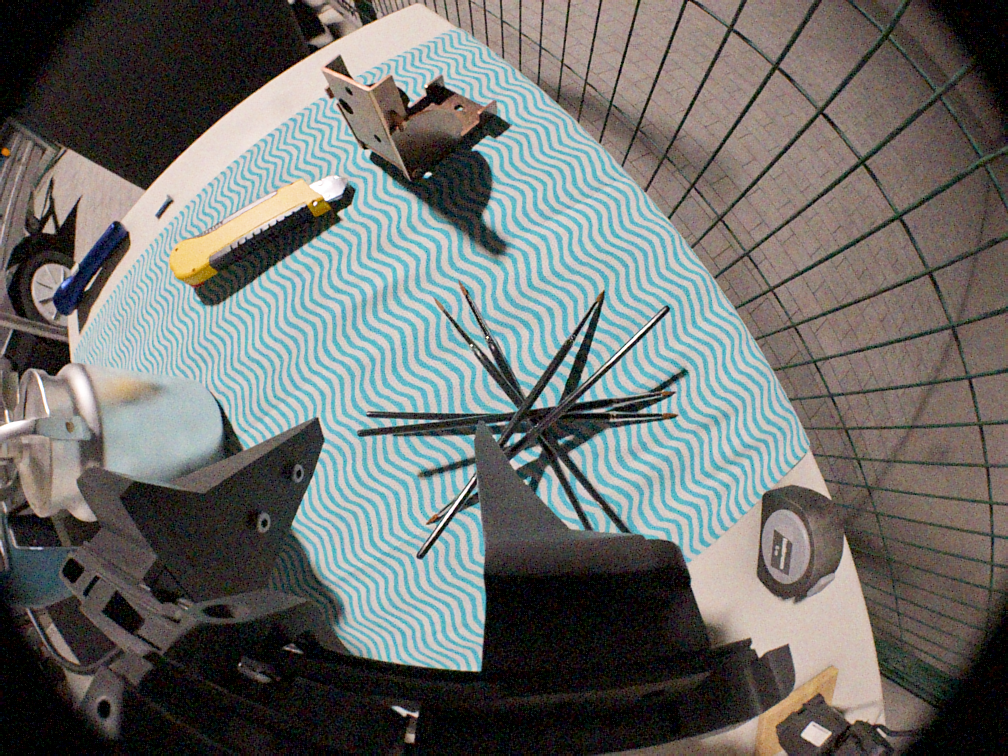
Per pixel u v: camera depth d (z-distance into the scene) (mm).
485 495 79
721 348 234
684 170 1061
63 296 223
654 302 241
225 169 270
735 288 1002
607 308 241
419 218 253
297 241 254
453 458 230
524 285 244
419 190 256
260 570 85
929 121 1177
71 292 231
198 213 264
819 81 1161
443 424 201
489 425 232
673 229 247
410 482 228
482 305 243
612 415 223
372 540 223
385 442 232
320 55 290
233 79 538
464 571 219
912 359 950
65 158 1324
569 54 1149
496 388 235
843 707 175
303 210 239
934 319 970
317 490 228
